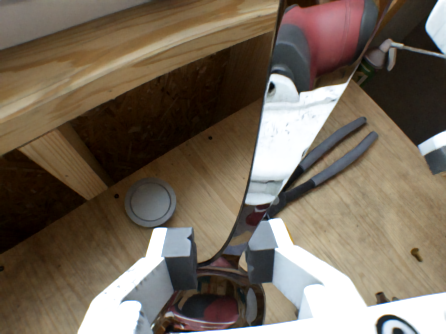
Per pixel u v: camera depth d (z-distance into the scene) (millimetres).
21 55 180
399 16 685
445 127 1299
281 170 55
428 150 92
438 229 462
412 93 1357
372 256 408
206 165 419
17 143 180
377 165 498
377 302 368
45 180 461
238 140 452
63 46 193
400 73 1353
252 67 521
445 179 528
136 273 67
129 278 65
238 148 445
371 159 501
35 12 161
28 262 298
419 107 1365
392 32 831
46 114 179
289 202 421
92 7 187
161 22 227
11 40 165
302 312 61
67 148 230
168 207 348
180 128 715
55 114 186
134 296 62
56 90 174
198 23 237
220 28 243
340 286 59
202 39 239
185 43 227
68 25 185
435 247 442
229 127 460
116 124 489
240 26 261
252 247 77
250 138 459
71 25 187
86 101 200
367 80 612
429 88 1265
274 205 399
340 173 469
